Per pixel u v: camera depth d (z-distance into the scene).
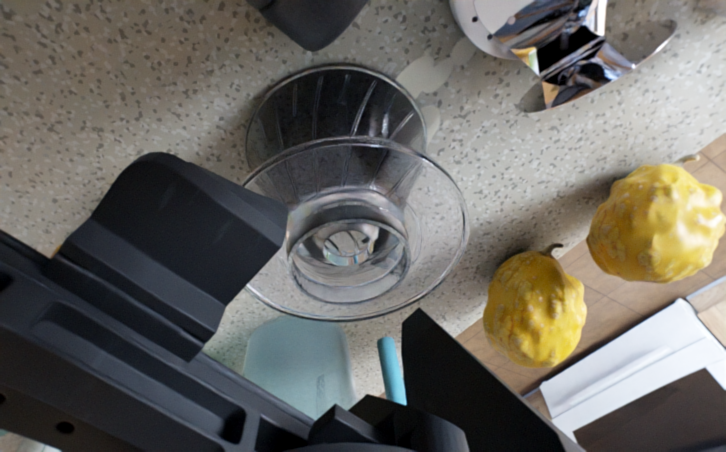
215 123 0.242
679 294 1.977
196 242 0.083
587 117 0.260
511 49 0.217
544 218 0.310
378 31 0.218
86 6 0.200
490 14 0.205
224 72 0.225
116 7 0.201
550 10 0.206
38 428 0.083
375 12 0.213
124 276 0.077
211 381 0.085
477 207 0.298
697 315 1.882
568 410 2.124
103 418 0.073
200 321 0.081
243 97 0.234
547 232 0.319
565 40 0.216
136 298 0.079
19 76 0.217
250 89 0.232
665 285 1.925
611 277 1.855
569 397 2.140
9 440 0.440
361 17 0.214
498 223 0.309
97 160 0.251
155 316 0.080
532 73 0.240
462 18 0.206
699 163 1.498
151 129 0.241
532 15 0.207
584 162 0.282
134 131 0.241
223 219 0.081
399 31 0.219
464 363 0.148
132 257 0.081
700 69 0.247
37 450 0.393
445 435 0.080
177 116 0.238
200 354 0.088
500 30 0.210
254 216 0.084
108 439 0.084
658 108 0.260
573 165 0.282
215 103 0.235
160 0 0.201
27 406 0.080
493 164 0.276
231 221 0.081
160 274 0.083
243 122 0.243
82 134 0.240
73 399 0.071
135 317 0.080
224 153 0.255
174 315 0.080
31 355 0.068
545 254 0.312
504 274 0.310
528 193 0.294
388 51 0.225
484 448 0.127
